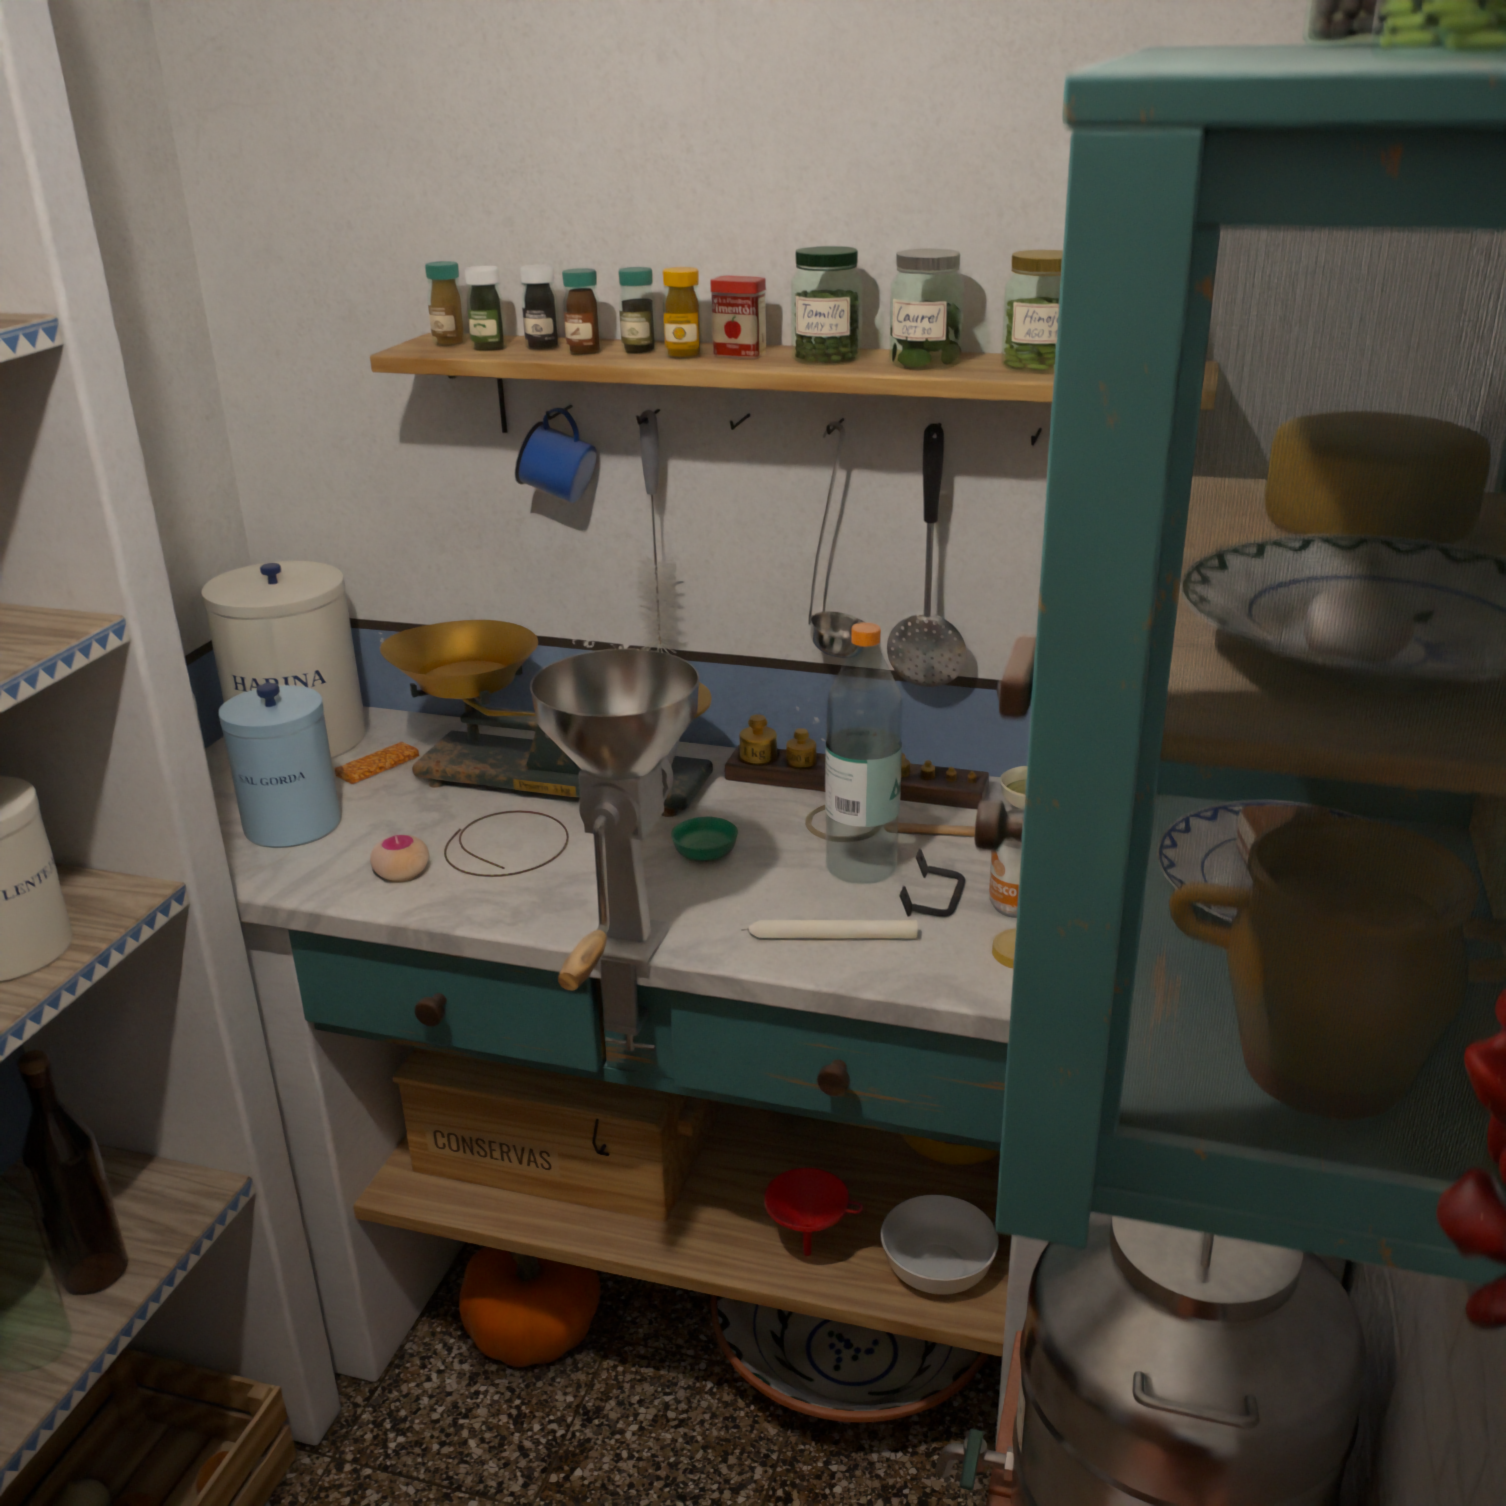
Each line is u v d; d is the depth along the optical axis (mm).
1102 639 686
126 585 1542
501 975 1778
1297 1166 819
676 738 1565
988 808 805
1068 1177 828
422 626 2101
